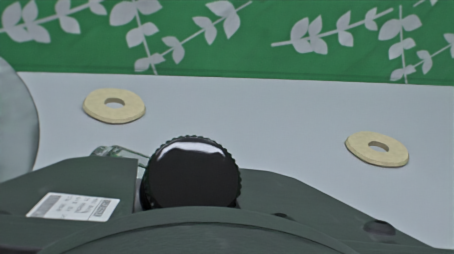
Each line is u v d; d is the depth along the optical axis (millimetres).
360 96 909
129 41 822
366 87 934
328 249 72
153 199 141
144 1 802
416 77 966
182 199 142
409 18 913
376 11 894
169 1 810
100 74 831
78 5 782
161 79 848
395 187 751
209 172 145
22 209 122
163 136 748
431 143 844
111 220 74
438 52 954
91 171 153
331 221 138
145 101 800
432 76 972
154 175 142
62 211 122
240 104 834
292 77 911
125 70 840
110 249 65
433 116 903
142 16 810
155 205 141
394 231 135
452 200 751
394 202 728
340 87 920
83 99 778
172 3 813
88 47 811
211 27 842
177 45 842
